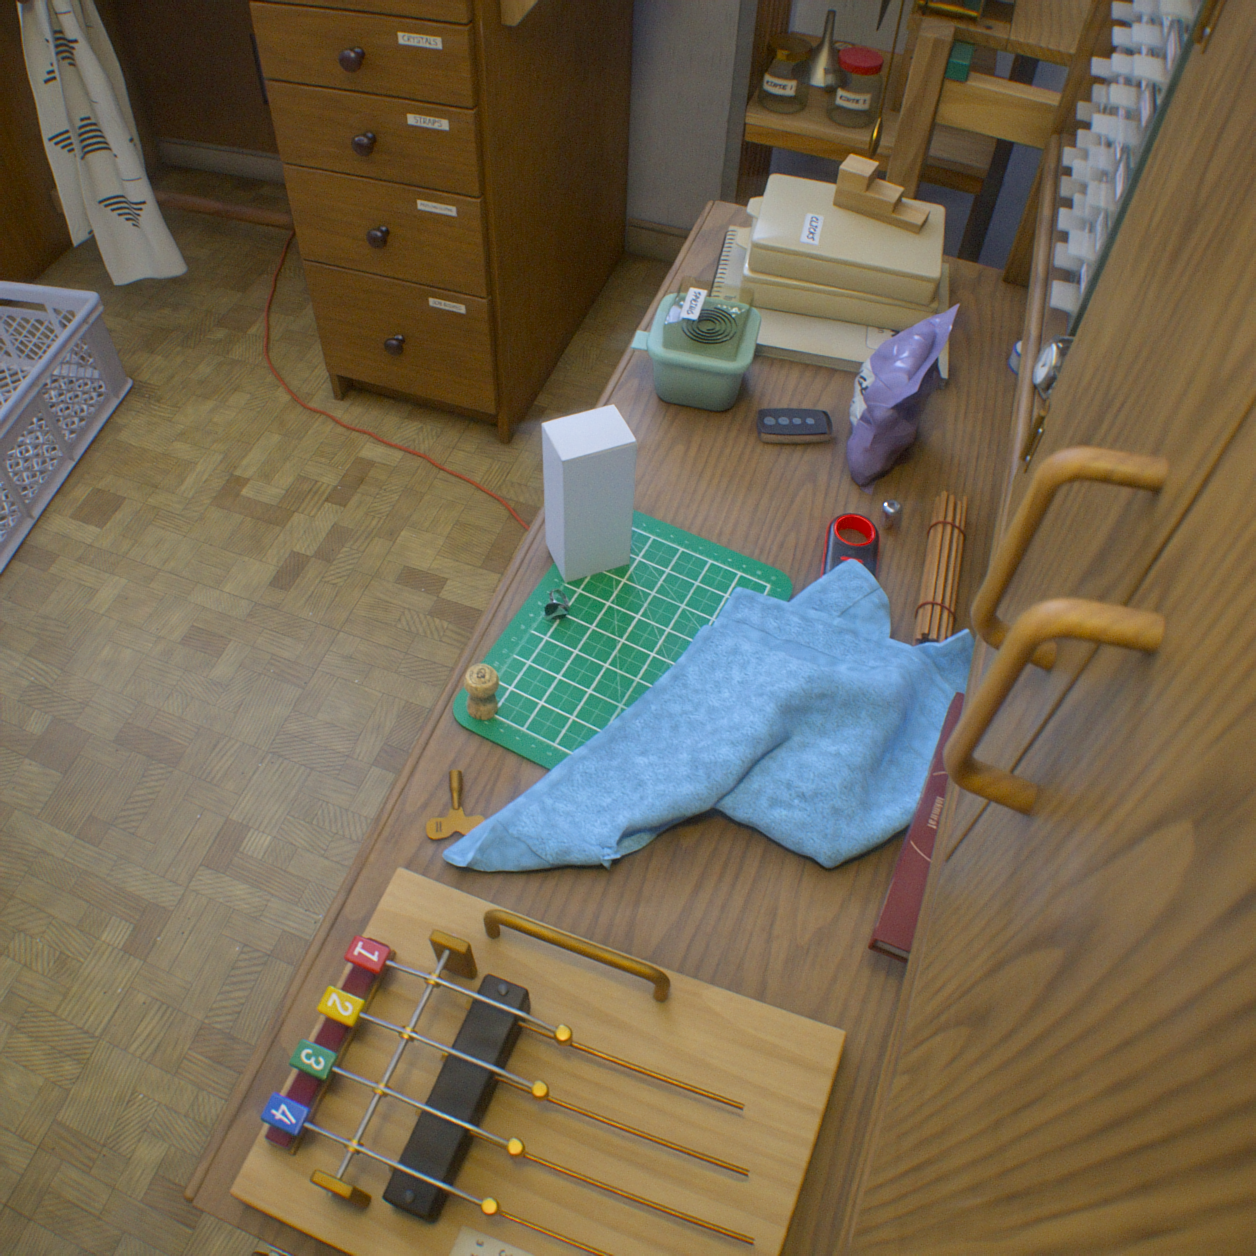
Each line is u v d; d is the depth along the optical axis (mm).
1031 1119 258
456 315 1650
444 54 1292
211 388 1972
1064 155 912
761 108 1457
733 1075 601
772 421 936
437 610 1664
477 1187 562
